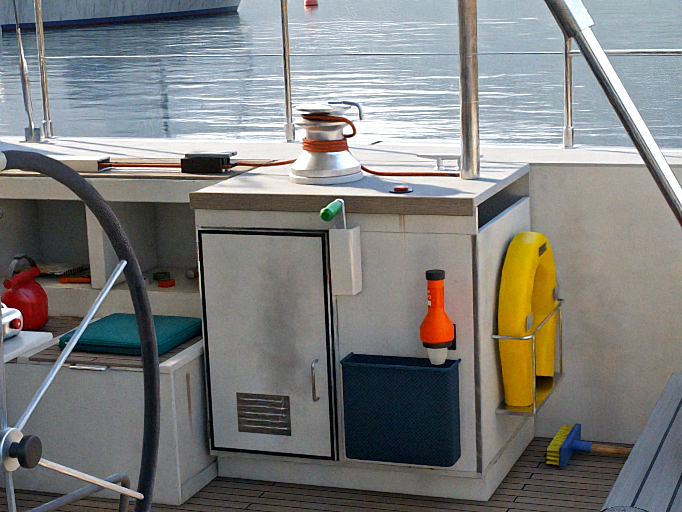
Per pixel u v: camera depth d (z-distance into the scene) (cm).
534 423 508.7
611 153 503.1
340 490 466.6
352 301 448.4
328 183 462.0
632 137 118.7
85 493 304.9
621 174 480.5
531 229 494.6
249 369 463.5
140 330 267.4
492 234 446.9
